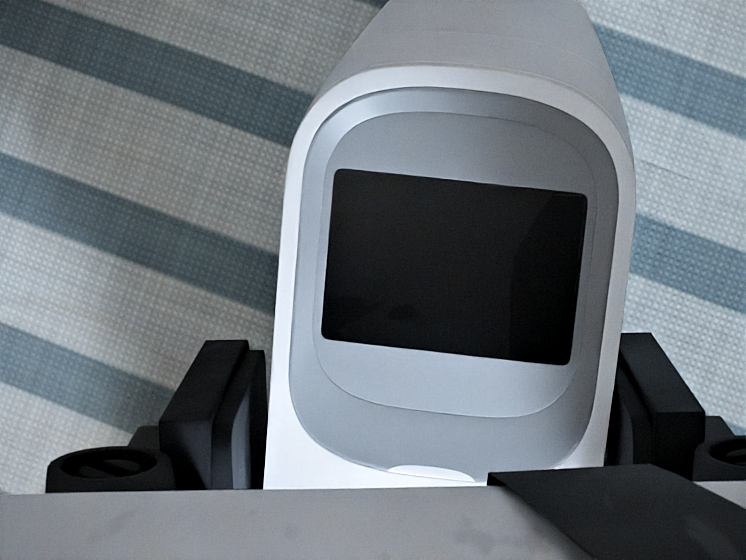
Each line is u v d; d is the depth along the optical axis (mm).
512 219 163
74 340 212
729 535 89
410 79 160
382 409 168
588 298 164
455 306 165
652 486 108
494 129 161
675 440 152
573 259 163
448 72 159
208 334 210
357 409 169
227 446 155
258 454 181
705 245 205
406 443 168
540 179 162
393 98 161
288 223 164
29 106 213
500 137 161
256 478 178
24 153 213
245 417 168
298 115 210
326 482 170
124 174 211
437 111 162
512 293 165
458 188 163
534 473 117
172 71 211
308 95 210
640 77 206
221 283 210
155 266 211
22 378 212
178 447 153
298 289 166
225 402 164
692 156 205
